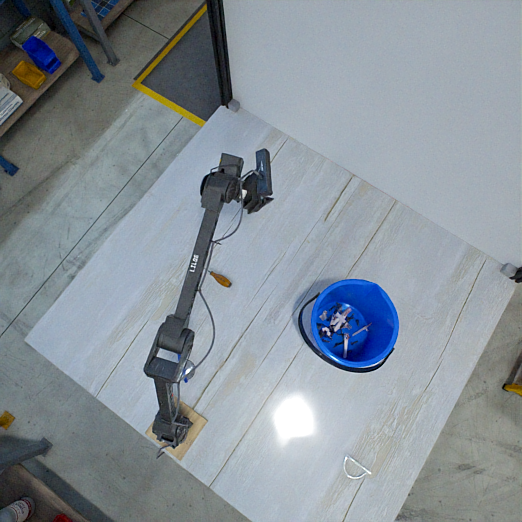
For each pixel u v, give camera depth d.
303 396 1.372
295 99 1.425
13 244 2.290
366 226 1.546
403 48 0.989
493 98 0.956
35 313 2.179
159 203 1.572
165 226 1.545
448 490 1.939
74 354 1.410
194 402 1.366
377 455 1.320
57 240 2.296
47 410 2.039
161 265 1.501
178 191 1.586
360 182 1.598
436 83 1.016
